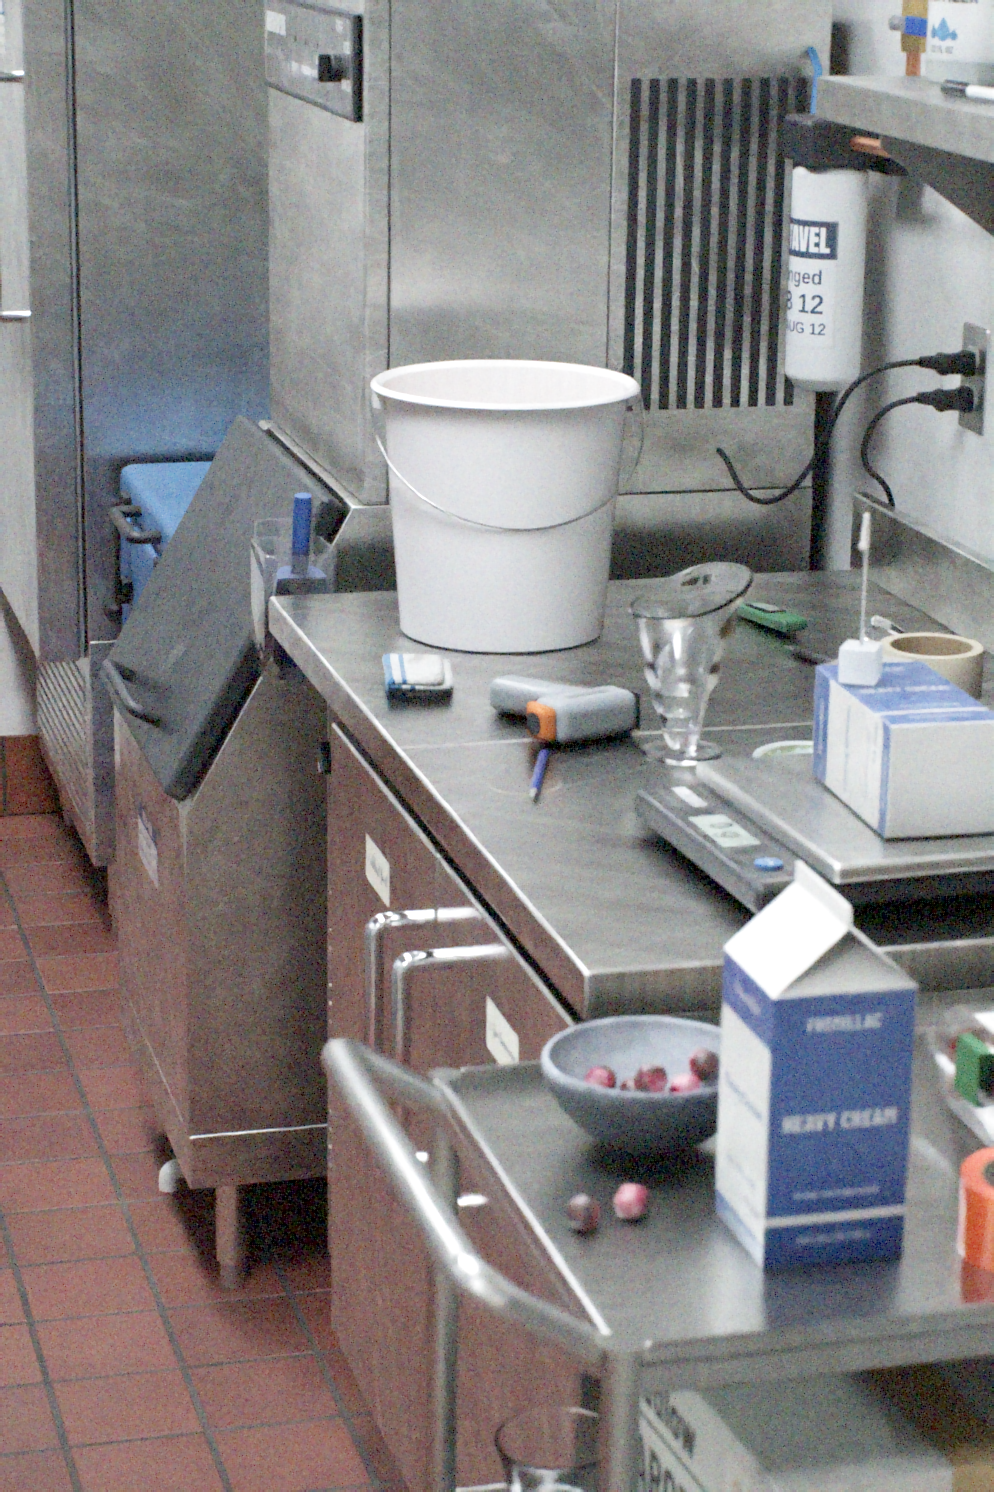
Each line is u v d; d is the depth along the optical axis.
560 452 3.226
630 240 3.663
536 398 3.442
